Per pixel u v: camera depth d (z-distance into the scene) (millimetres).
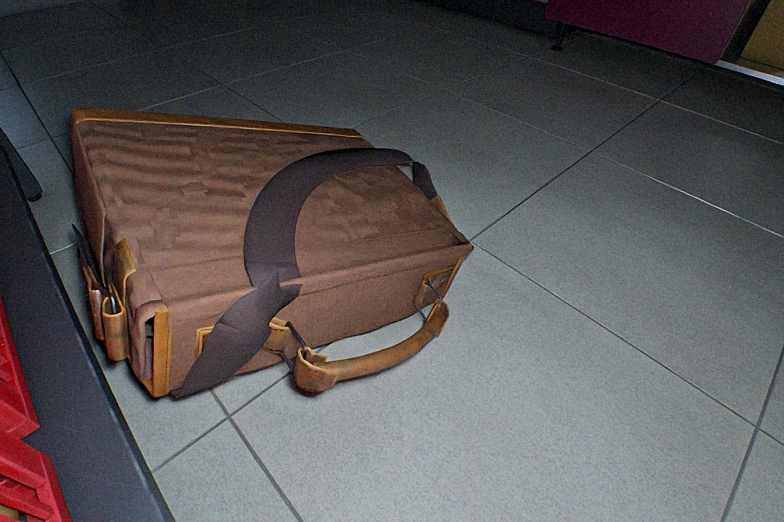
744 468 422
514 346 530
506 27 1587
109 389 359
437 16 1677
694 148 925
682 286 612
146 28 1511
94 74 1175
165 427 443
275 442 436
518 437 445
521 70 1246
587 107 1065
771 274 634
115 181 338
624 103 1093
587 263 643
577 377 499
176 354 301
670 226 715
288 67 1221
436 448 435
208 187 380
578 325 556
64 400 329
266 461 421
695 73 1295
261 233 350
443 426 453
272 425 449
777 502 396
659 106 1088
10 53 1321
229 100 1047
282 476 411
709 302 589
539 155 879
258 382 486
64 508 261
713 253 667
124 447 304
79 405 327
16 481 269
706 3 999
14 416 283
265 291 298
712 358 520
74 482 285
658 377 500
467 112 1021
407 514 389
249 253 327
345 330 435
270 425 449
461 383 491
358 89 1110
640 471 420
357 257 397
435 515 389
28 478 250
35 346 365
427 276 469
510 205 747
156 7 1741
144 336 276
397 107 1033
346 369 322
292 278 332
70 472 290
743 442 441
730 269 640
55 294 410
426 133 937
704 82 1237
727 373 504
